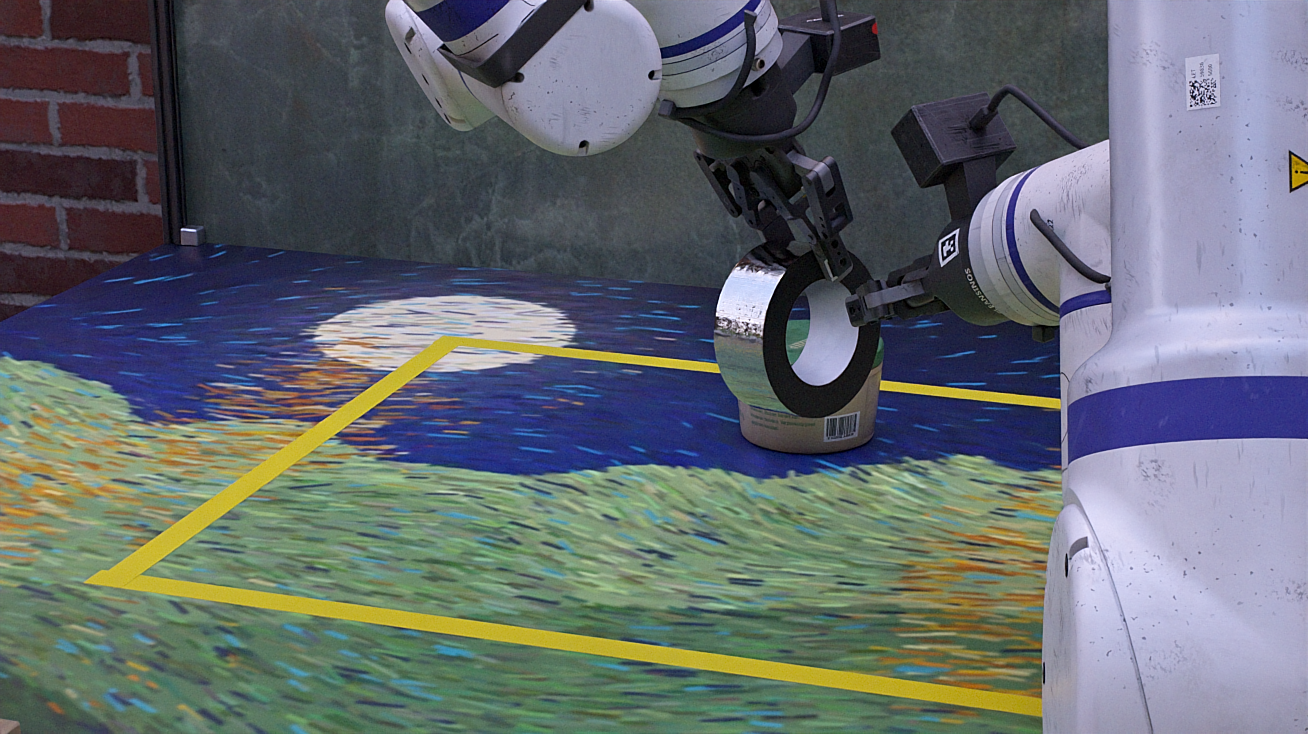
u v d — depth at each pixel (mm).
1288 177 1062
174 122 2595
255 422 2080
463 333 2319
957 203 1636
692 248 2457
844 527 1844
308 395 2147
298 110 2559
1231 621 1010
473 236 2534
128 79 2861
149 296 2445
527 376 2194
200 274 2520
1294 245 1056
